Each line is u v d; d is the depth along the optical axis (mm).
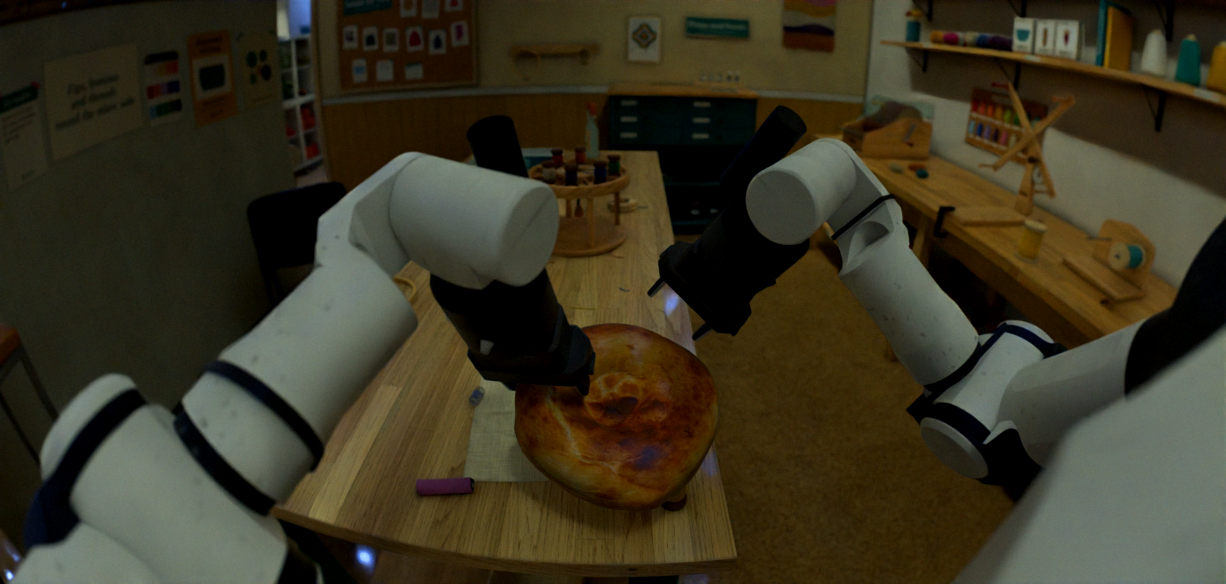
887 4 2994
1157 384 65
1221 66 669
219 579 73
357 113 3130
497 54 3120
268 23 1751
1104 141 1323
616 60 3218
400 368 618
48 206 514
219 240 1506
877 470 1379
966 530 1078
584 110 3311
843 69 3365
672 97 2945
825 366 1952
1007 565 52
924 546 1057
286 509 339
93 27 641
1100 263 1118
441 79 3120
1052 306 1012
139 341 935
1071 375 215
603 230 1122
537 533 398
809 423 1625
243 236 1686
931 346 341
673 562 379
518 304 311
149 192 1060
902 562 1019
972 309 1751
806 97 3405
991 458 266
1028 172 1502
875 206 399
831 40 3282
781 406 1720
